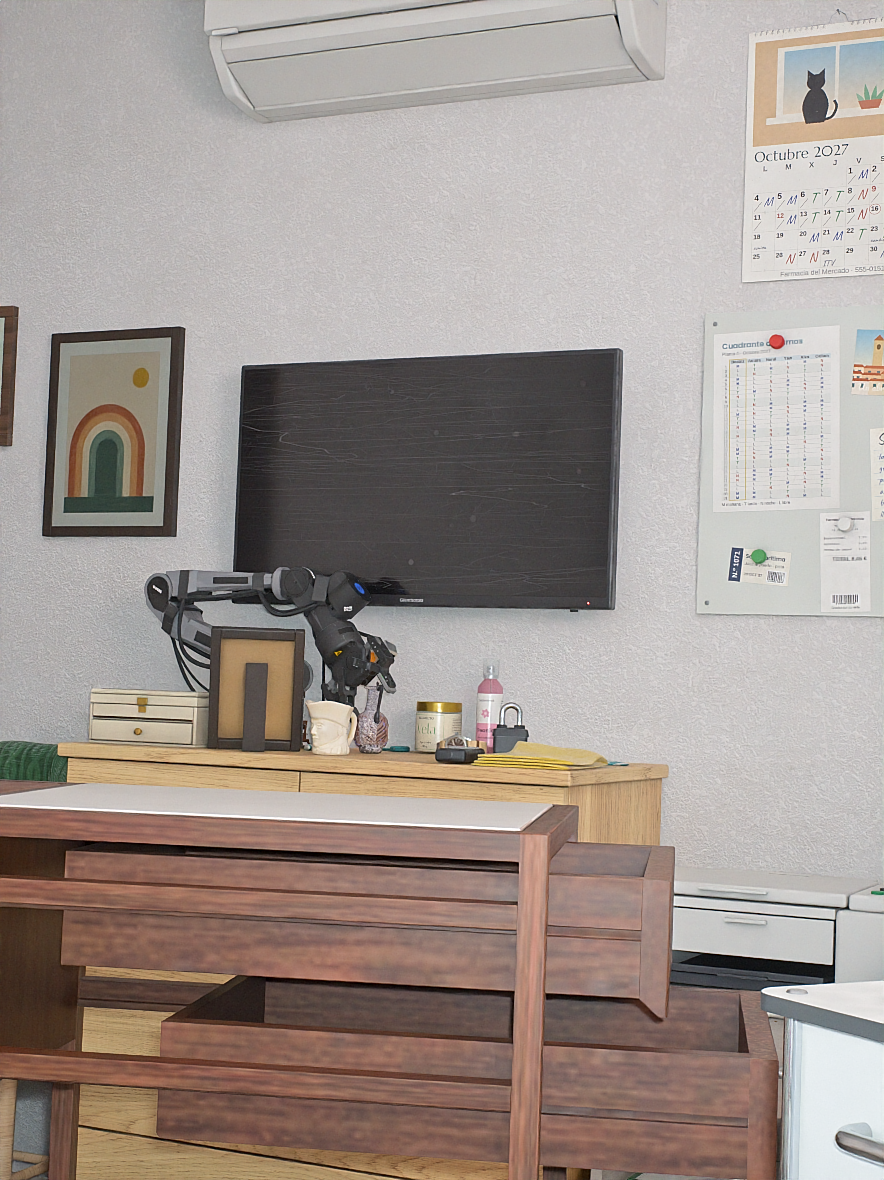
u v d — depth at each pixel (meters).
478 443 3.199
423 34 3.195
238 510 3.395
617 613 3.168
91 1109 3.010
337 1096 1.659
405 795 2.808
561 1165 1.660
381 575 3.262
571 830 1.969
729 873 2.818
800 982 2.587
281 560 3.350
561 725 3.198
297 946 1.703
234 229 3.545
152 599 3.314
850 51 3.054
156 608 3.309
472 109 3.347
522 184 3.295
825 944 2.579
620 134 3.222
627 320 3.195
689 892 2.669
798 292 3.071
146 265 3.625
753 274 3.099
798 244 3.070
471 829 1.673
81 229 3.697
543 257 3.269
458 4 3.181
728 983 2.638
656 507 3.151
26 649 3.688
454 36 3.173
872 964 2.550
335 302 3.441
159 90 3.639
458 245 3.341
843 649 3.001
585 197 3.243
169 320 3.594
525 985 1.642
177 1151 2.937
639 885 1.665
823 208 3.056
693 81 3.172
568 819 1.914
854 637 2.995
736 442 3.087
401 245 3.390
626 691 3.153
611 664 3.167
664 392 3.158
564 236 3.255
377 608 3.363
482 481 3.192
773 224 3.090
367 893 1.697
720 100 3.149
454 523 3.209
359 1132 1.685
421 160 3.384
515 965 1.675
